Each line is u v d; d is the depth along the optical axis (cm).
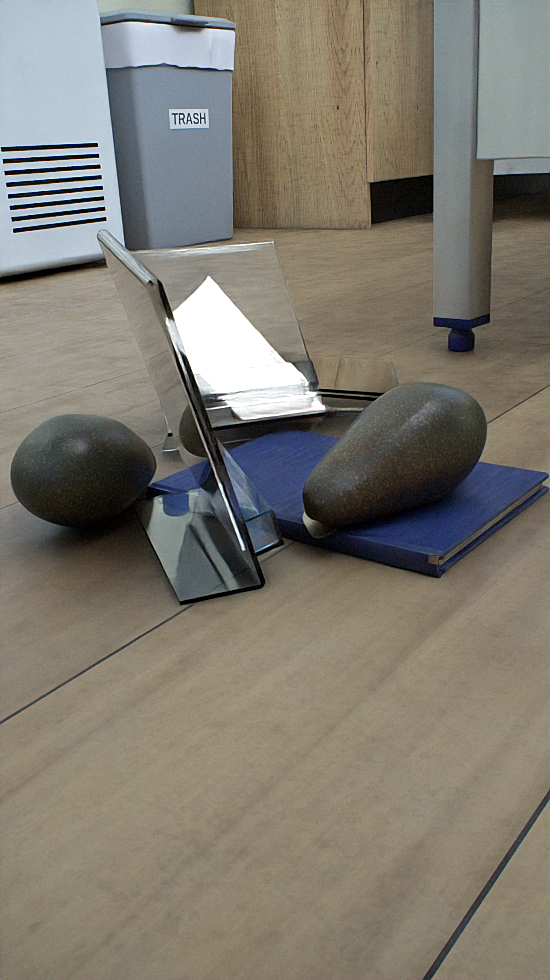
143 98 177.1
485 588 41.4
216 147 196.6
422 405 45.7
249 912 24.6
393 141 212.1
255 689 34.8
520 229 191.9
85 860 26.8
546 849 26.2
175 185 189.1
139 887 25.7
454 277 83.8
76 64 156.3
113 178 167.0
